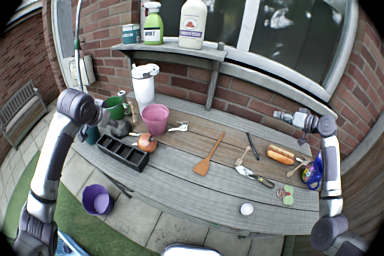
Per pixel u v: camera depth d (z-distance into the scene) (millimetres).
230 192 425
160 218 1016
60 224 682
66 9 627
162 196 398
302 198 396
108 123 363
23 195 615
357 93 283
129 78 808
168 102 738
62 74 1178
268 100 598
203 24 368
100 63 785
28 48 778
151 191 404
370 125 284
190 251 657
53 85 1914
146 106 581
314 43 872
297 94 476
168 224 986
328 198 187
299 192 417
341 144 509
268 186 433
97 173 1206
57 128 164
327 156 237
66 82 1276
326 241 115
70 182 1046
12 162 782
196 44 422
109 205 906
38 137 1317
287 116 402
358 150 403
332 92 437
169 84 747
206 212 374
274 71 550
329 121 246
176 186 427
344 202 402
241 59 581
